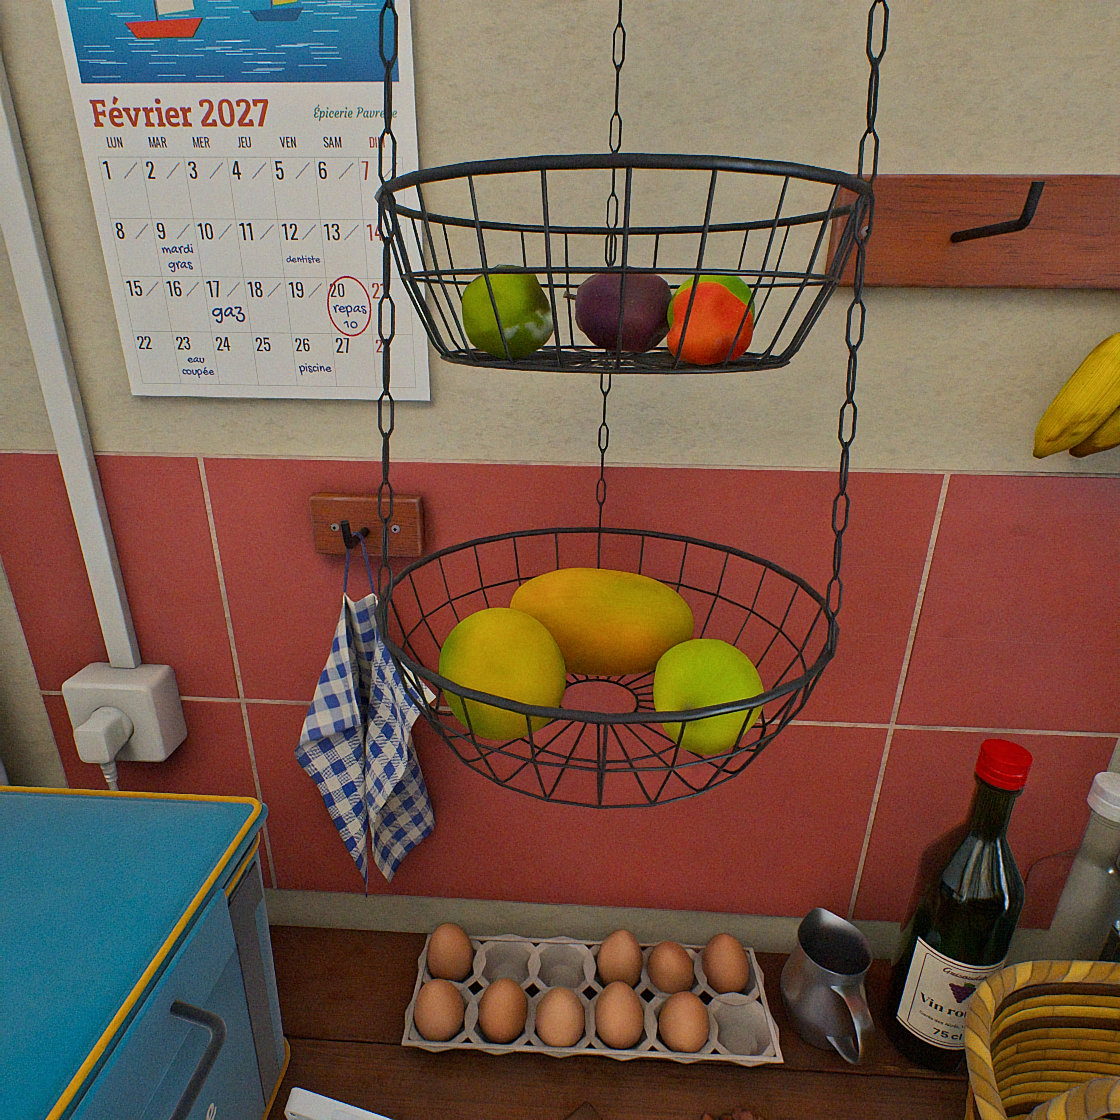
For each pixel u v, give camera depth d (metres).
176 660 0.631
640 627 0.423
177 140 0.477
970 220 0.462
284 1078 0.570
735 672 0.361
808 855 0.670
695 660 0.370
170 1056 0.386
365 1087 0.564
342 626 0.539
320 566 0.589
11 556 0.603
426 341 0.516
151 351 0.530
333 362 0.525
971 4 0.433
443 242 0.499
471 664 0.354
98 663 0.633
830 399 0.523
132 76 0.465
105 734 0.583
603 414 0.494
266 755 0.664
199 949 0.413
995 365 0.508
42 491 0.579
